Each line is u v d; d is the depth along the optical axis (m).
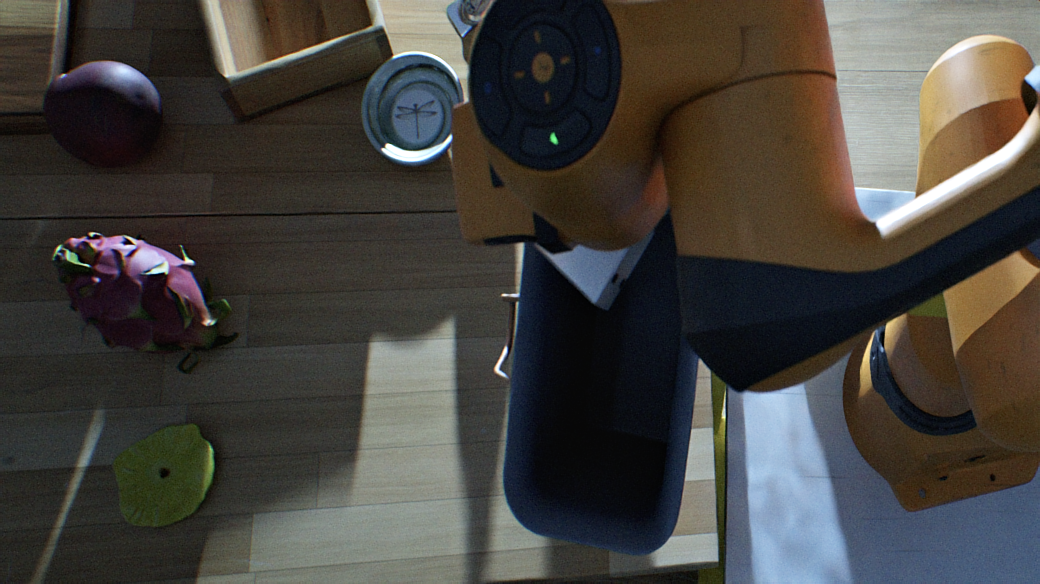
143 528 0.887
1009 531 1.086
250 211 0.977
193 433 0.904
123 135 0.923
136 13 1.006
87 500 0.884
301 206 0.988
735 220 0.490
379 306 0.977
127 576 0.874
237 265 0.961
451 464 0.950
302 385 0.944
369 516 0.925
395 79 1.027
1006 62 0.780
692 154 0.498
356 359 0.959
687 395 0.759
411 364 0.968
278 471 0.920
